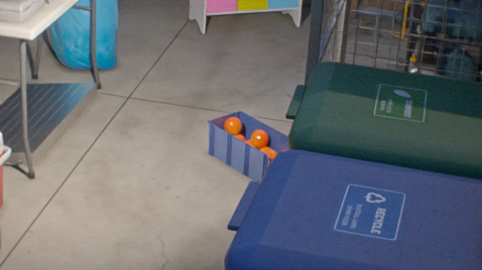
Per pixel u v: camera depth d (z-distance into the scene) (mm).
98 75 5635
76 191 4680
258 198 2711
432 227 2599
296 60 6194
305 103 3248
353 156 3011
